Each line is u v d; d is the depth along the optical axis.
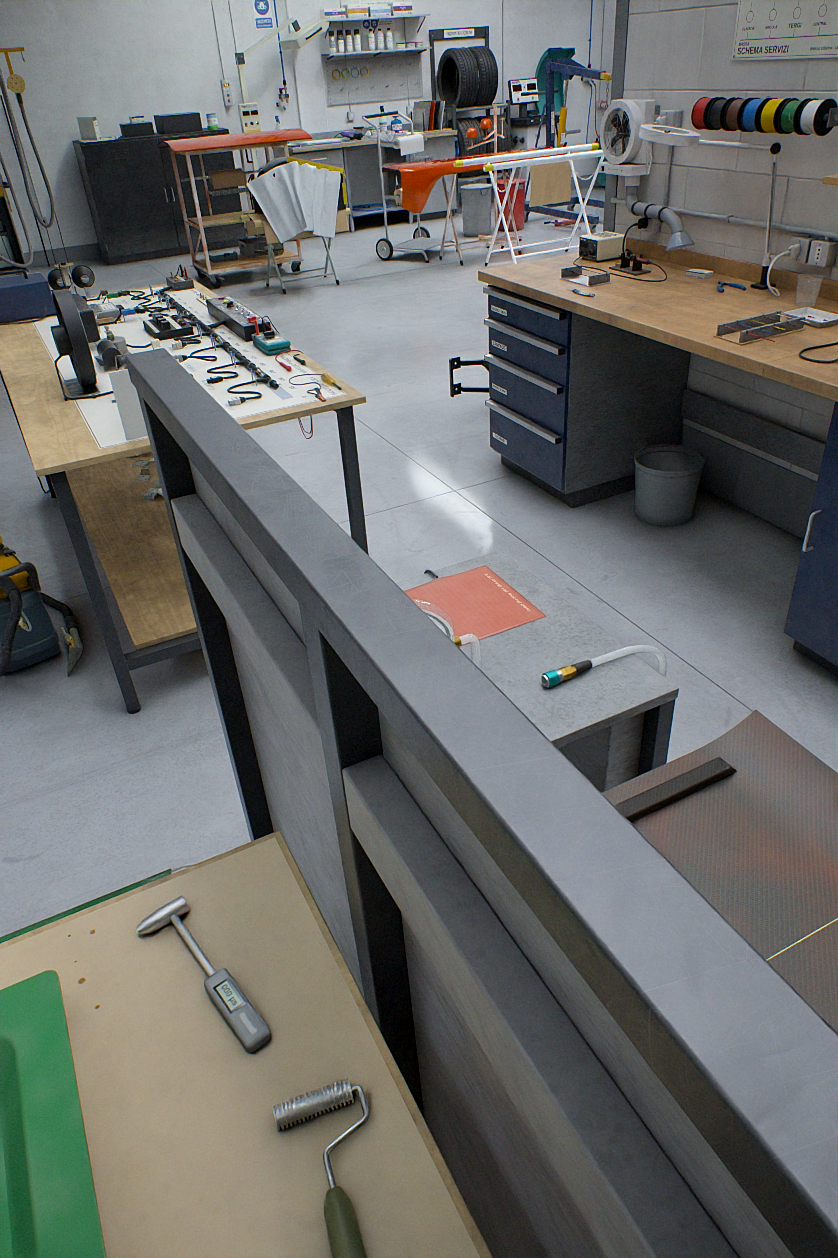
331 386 2.575
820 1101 0.313
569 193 7.982
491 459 4.183
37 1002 0.862
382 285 7.438
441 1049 0.930
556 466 3.592
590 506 3.701
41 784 2.449
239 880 1.040
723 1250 0.445
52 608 3.253
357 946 0.966
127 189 8.610
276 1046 0.863
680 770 1.223
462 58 9.513
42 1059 0.812
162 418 1.046
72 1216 0.699
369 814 0.718
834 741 2.407
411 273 7.770
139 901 1.023
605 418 3.530
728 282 3.182
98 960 0.958
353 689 0.721
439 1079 0.988
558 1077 0.524
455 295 6.987
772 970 0.358
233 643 1.406
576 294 3.168
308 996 0.906
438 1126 1.081
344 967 0.933
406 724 0.528
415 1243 0.714
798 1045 0.331
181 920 0.996
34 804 2.383
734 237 3.209
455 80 10.019
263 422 2.380
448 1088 0.959
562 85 10.683
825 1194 0.288
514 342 3.592
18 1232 0.717
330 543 0.693
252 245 7.909
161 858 2.193
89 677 2.868
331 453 4.363
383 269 7.983
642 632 2.899
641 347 3.436
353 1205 0.740
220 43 8.874
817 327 2.643
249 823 1.661
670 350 3.513
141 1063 0.856
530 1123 0.570
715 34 3.018
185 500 1.251
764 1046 0.331
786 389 3.206
